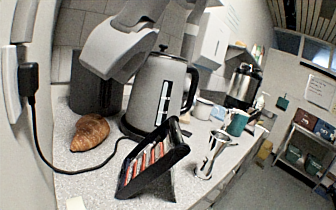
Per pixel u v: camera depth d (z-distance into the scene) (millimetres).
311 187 1331
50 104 395
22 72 86
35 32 135
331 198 976
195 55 725
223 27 716
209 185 239
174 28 654
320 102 1466
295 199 1125
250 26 1225
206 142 404
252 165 1828
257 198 1188
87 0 338
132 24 174
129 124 333
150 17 178
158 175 155
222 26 706
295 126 1544
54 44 343
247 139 497
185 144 140
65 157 205
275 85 2167
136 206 168
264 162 1963
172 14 602
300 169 1493
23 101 110
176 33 678
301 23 1255
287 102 1968
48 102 351
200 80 1005
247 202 1132
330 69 1212
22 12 56
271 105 2276
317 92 1497
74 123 316
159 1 164
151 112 305
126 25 175
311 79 1561
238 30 1086
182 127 465
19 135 103
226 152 371
